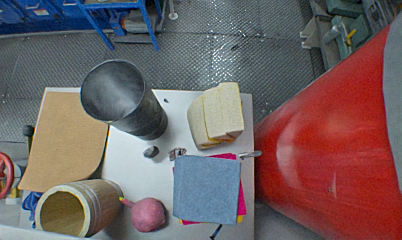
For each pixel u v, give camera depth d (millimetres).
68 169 383
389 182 130
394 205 127
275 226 541
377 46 169
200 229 378
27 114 1316
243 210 363
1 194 360
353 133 171
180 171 388
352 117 174
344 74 212
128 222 377
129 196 390
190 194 370
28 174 379
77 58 1445
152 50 1478
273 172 379
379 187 140
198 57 1474
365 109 159
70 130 416
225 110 343
